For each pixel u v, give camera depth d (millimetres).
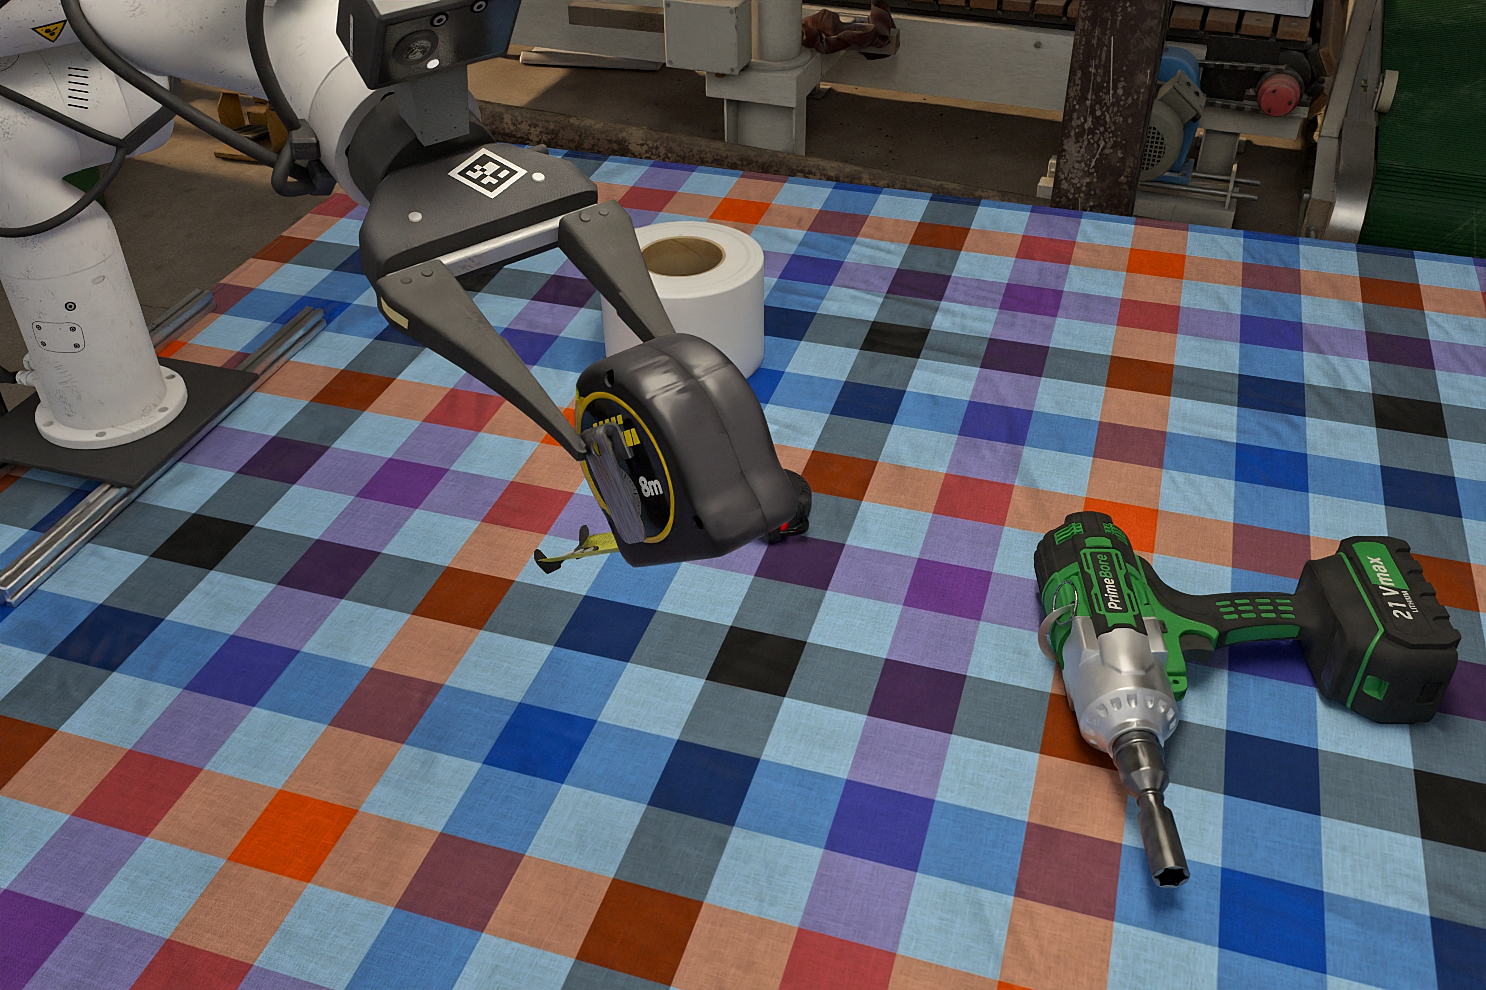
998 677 939
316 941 776
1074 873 806
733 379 506
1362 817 836
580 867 815
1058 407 1209
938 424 1190
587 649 967
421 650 969
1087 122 2136
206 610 1007
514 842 831
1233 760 875
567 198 595
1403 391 1222
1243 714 907
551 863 818
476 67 4100
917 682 936
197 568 1047
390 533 1078
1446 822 832
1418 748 881
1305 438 1165
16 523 1096
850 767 875
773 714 914
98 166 3541
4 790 870
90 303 1077
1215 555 1041
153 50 583
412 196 576
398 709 923
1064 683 915
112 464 1115
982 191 2950
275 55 622
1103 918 781
